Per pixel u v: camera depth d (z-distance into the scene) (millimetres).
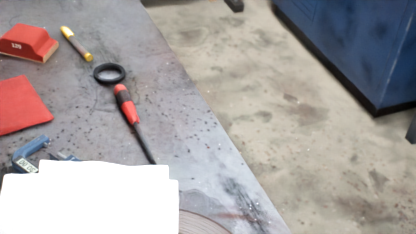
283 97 2581
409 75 2369
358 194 2163
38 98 1063
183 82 1149
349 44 2518
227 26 3006
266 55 2828
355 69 2516
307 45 2902
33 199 883
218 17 3068
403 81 2379
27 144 957
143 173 935
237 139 2342
